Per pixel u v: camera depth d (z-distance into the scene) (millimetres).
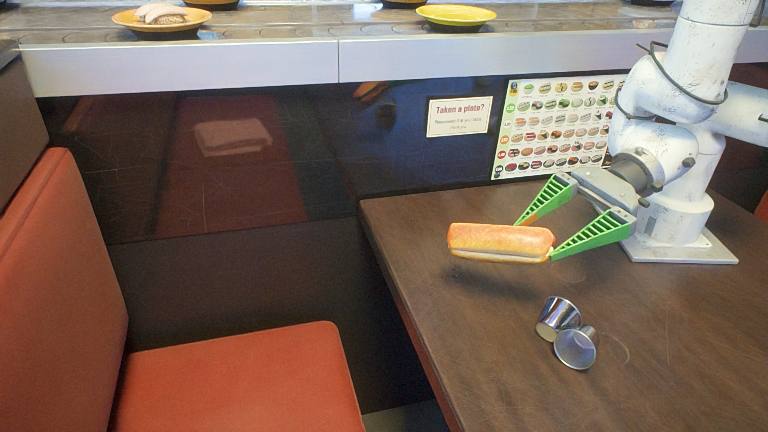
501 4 1172
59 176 691
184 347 1007
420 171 998
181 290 998
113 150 808
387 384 1356
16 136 635
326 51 796
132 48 717
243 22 878
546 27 965
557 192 712
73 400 620
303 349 1010
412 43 828
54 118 757
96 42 740
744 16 575
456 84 914
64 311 625
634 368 645
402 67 846
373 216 930
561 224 933
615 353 665
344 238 1040
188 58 745
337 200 981
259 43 761
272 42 767
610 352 666
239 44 754
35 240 585
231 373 952
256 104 831
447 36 848
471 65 880
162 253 939
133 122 792
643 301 757
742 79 1103
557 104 990
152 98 780
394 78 853
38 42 728
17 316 513
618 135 737
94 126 779
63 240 653
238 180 898
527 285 778
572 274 806
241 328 1098
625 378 630
